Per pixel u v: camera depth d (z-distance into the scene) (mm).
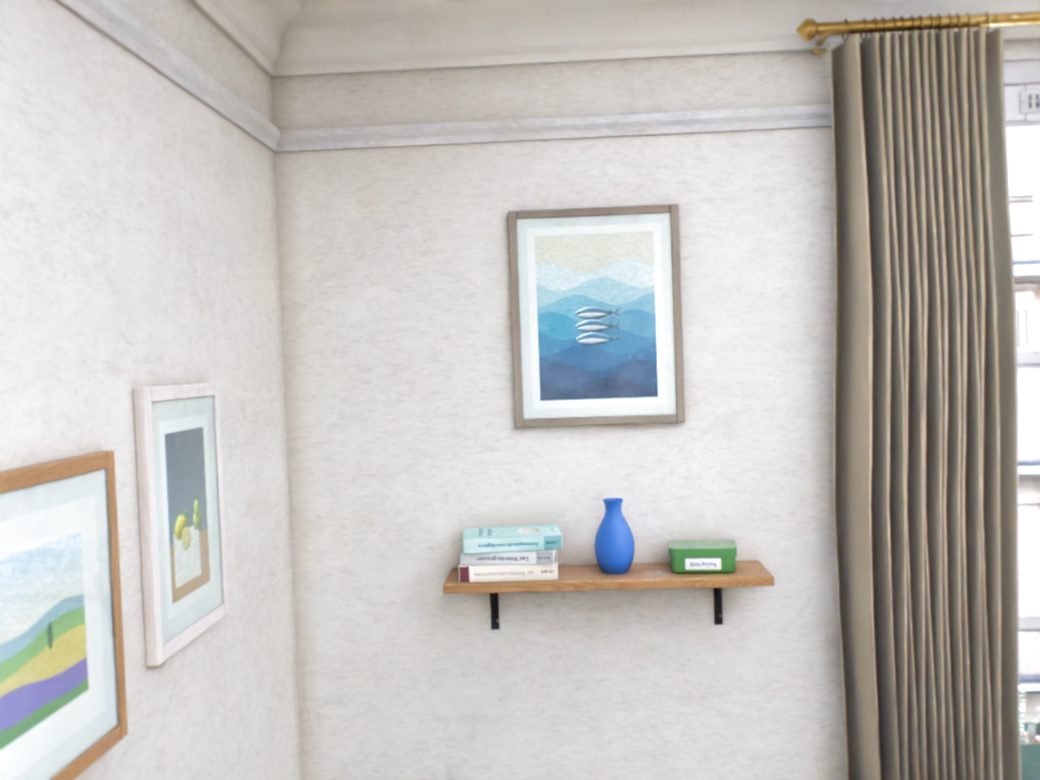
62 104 1238
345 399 2151
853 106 1945
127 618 1369
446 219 2125
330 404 2153
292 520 2166
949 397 1946
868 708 1968
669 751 2144
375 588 2163
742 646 2128
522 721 2158
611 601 2138
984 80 1910
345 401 2151
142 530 1414
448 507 2148
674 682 2138
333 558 2165
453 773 2170
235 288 1859
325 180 2135
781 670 2126
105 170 1348
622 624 2139
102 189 1338
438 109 2117
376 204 2131
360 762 2179
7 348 1099
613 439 2125
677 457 2120
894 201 1921
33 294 1156
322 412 2154
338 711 2177
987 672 1928
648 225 2091
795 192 2087
